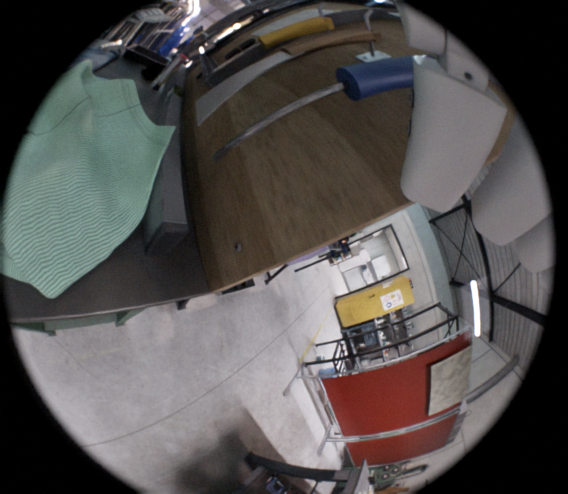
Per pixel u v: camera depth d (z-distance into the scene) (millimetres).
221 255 160
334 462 986
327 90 63
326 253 4352
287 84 126
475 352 1912
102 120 78
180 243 161
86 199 64
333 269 5683
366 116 93
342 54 91
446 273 4821
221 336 1053
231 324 1183
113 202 98
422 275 3105
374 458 755
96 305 67
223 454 468
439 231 4922
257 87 147
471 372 1473
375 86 52
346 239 1752
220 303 1189
